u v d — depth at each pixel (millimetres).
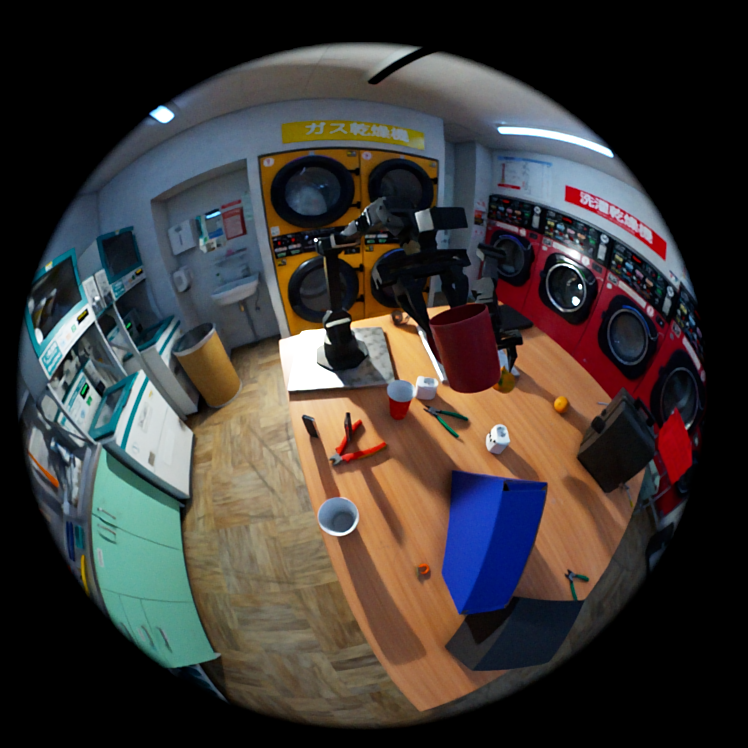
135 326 1171
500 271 2266
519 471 494
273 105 463
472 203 1903
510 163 1163
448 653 170
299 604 717
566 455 493
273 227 1386
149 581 337
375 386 741
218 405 1692
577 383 719
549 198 1068
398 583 336
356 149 1095
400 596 312
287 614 659
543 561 289
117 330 910
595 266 1000
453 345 237
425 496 484
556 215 1117
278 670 311
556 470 467
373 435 617
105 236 377
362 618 275
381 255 1905
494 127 629
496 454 543
